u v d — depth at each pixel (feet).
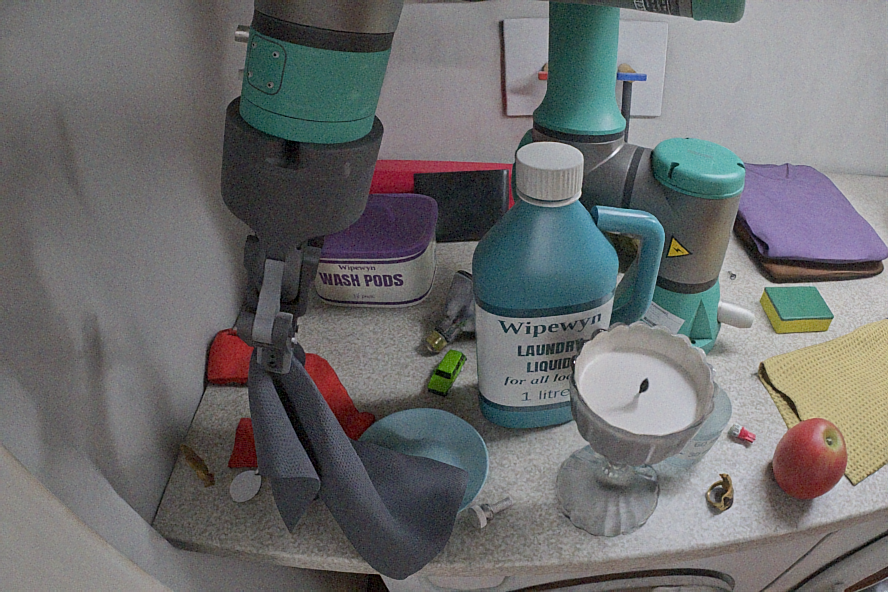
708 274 1.459
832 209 2.025
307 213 0.723
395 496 1.316
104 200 1.215
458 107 2.632
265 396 1.041
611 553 1.166
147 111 1.391
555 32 1.327
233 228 2.022
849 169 2.594
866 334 1.536
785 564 1.877
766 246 1.878
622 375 1.081
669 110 2.534
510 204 2.294
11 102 0.842
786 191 2.169
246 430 1.553
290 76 0.607
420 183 2.230
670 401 1.010
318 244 0.925
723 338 1.690
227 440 1.549
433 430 1.502
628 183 1.423
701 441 1.209
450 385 1.621
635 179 1.412
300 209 0.715
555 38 1.337
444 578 1.834
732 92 2.414
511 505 1.314
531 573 1.216
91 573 0.519
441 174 2.219
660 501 1.258
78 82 1.061
